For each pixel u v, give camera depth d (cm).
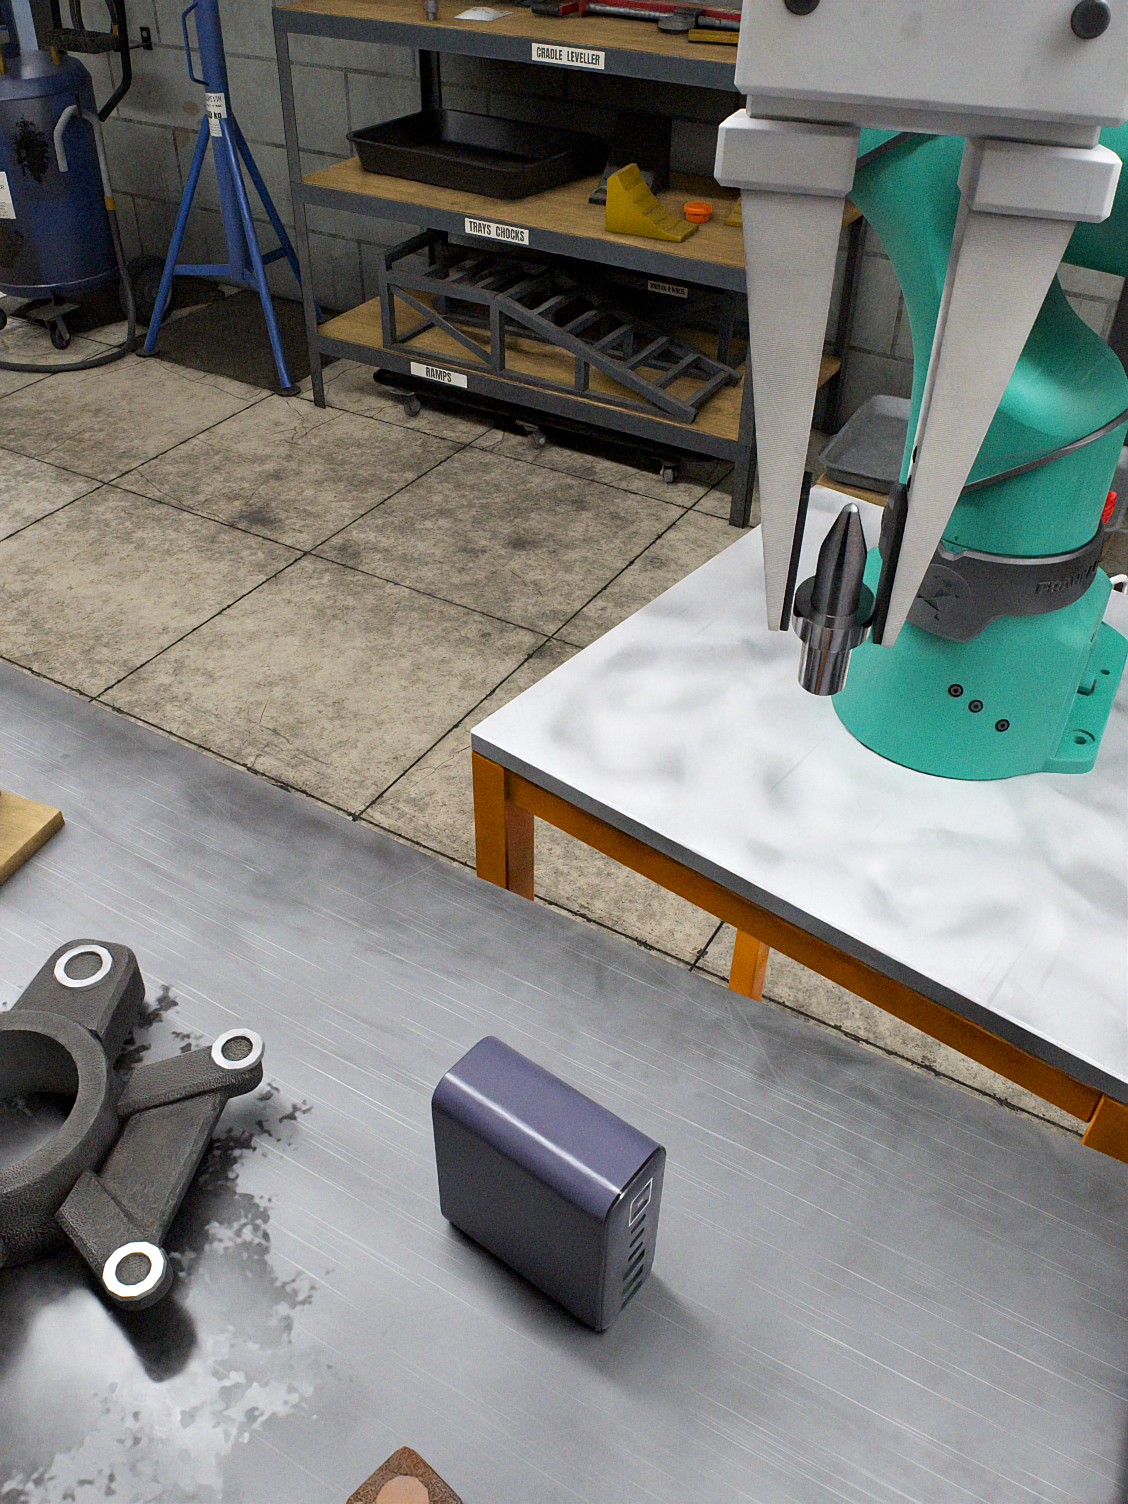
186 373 341.5
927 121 23.0
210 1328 48.7
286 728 222.4
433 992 61.9
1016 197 22.9
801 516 27.4
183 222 328.6
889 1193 53.6
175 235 330.6
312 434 312.8
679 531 277.3
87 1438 45.4
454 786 210.9
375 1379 47.3
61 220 336.0
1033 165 22.6
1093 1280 50.5
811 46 21.1
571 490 291.3
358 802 207.6
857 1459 45.2
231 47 345.6
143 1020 60.3
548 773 74.1
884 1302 49.8
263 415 321.1
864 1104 57.1
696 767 74.5
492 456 304.3
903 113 23.0
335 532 275.5
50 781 73.7
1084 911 65.7
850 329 297.6
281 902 66.5
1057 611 69.2
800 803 72.1
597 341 305.8
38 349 354.5
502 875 82.7
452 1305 49.6
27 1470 44.4
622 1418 46.3
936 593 68.8
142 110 374.2
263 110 351.7
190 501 285.8
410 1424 46.0
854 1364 47.9
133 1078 53.7
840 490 267.8
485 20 255.0
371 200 281.7
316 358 316.3
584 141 295.5
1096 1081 58.7
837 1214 52.9
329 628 246.7
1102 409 62.1
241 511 282.4
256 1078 54.7
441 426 316.8
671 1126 56.2
